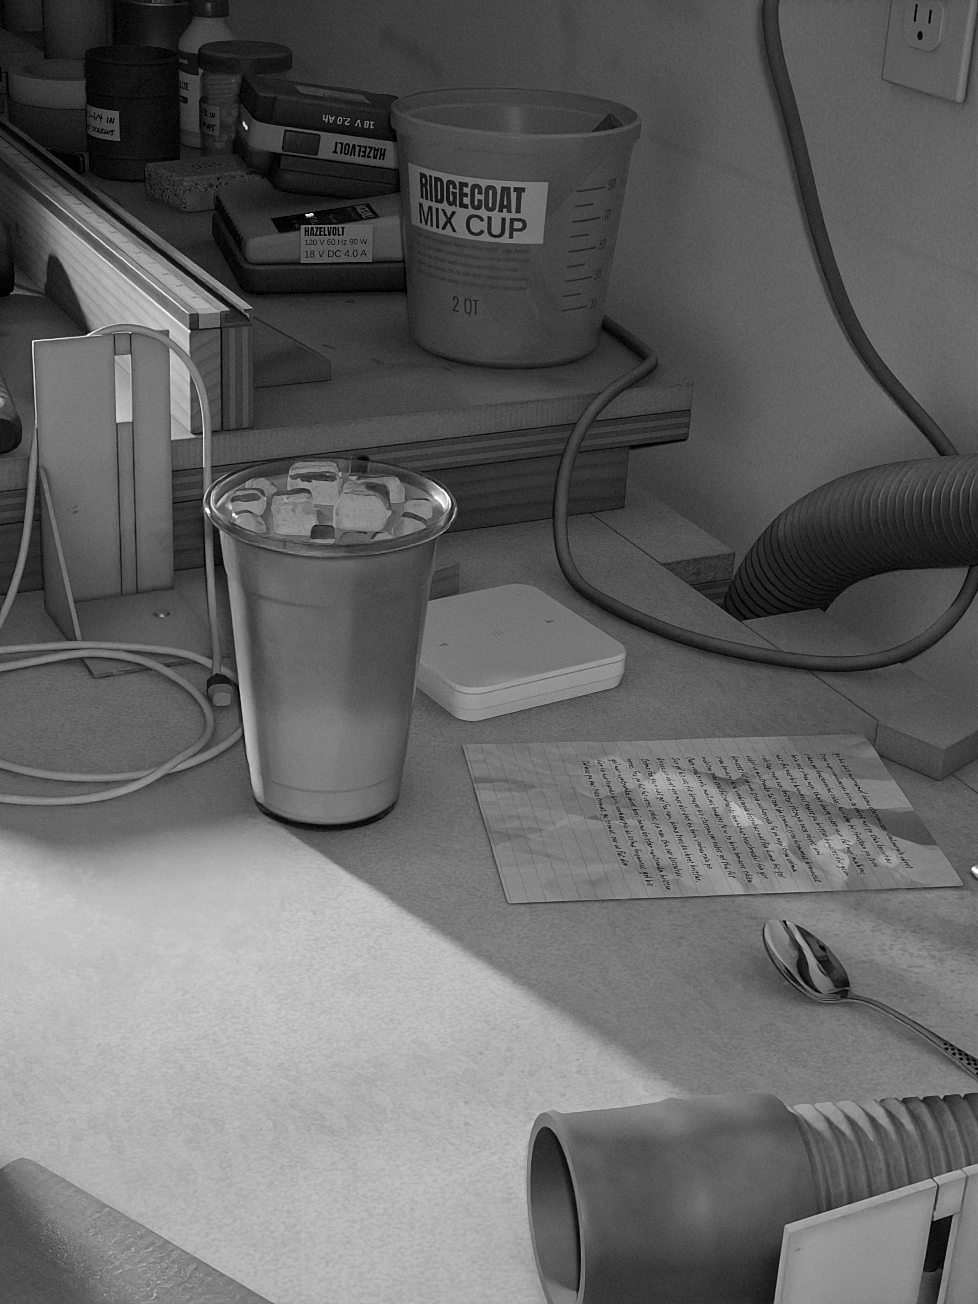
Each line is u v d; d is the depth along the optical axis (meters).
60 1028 0.819
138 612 1.168
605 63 1.433
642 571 1.265
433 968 0.870
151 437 1.157
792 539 1.191
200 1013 0.833
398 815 0.983
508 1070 0.809
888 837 0.985
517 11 1.534
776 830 0.986
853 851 0.972
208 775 1.009
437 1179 0.749
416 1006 0.844
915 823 0.999
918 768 1.046
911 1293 0.532
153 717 1.061
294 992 0.849
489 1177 0.751
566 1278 0.699
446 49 1.648
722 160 1.322
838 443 1.256
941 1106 0.703
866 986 0.873
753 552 1.234
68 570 1.167
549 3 1.490
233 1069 0.801
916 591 1.209
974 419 1.139
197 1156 0.754
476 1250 0.716
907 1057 0.830
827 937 0.906
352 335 1.368
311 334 1.366
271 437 1.198
